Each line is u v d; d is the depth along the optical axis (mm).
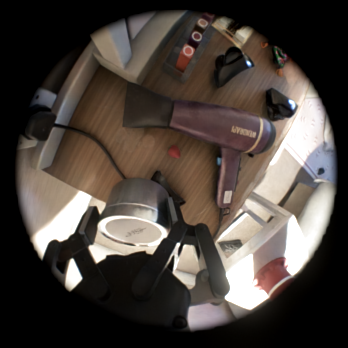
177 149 271
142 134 275
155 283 79
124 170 286
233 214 359
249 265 499
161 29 192
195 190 323
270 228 506
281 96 270
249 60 244
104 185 286
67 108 216
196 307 1049
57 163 259
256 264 506
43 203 362
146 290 73
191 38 180
